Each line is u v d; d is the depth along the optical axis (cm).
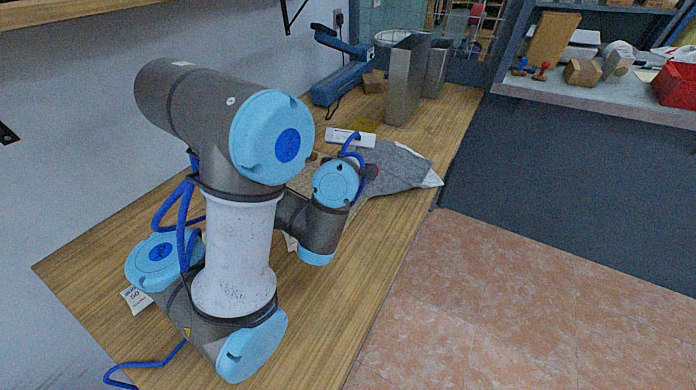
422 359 109.8
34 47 45.5
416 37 88.1
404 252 55.6
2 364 57.1
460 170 146.0
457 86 114.1
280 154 19.7
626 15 228.2
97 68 53.4
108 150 60.0
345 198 35.2
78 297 50.1
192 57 68.6
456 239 152.2
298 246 38.6
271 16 85.2
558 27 90.6
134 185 67.4
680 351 109.7
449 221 161.8
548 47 95.3
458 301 126.7
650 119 78.2
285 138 19.5
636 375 104.2
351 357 41.9
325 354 42.3
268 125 17.6
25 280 55.4
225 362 26.0
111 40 53.7
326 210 35.4
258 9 80.2
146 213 65.1
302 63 105.9
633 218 116.1
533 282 132.6
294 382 39.7
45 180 52.6
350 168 33.4
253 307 26.5
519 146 121.4
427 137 86.3
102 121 57.1
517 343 113.3
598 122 100.7
